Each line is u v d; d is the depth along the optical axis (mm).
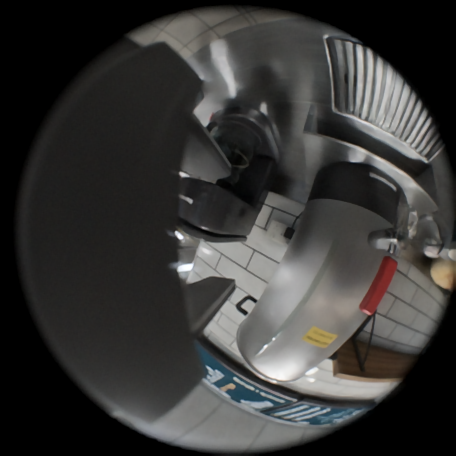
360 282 99
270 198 548
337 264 123
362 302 63
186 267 2866
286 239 453
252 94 156
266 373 132
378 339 174
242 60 76
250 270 562
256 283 541
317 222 166
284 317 155
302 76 76
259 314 204
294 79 88
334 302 113
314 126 144
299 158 323
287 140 268
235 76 116
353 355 166
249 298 314
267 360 140
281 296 177
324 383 228
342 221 129
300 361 114
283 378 118
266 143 277
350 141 147
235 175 286
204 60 79
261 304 218
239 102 190
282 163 407
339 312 106
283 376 118
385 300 225
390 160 97
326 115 129
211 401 440
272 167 349
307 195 452
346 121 111
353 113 83
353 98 59
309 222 183
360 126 98
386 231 64
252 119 205
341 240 126
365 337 227
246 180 374
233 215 278
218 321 618
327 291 123
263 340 163
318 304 126
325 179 170
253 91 147
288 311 154
